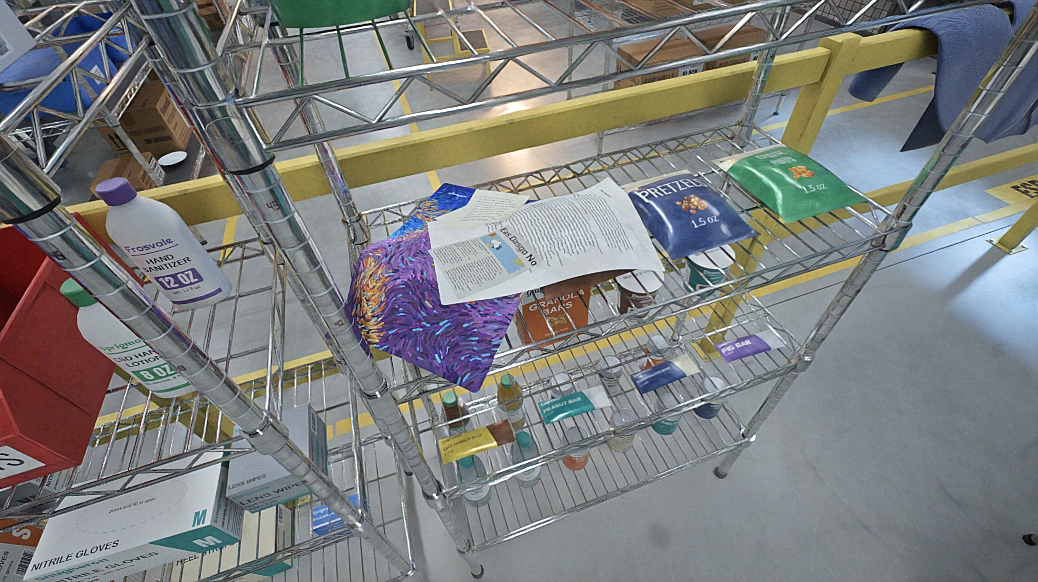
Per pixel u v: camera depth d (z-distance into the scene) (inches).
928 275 69.53
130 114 87.58
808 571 43.97
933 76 116.62
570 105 29.81
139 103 89.50
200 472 26.66
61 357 18.11
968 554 44.17
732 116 108.12
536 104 118.84
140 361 17.44
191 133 100.96
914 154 92.52
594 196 26.26
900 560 44.15
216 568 35.22
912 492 48.34
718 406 42.84
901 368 58.70
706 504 48.70
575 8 175.34
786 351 61.52
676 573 44.49
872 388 56.98
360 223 27.67
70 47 74.60
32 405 16.31
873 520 46.70
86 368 19.18
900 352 60.37
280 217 12.18
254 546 36.15
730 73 32.04
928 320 63.70
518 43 151.83
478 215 26.72
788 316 65.63
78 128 12.23
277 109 126.22
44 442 16.36
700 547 45.92
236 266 80.56
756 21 153.15
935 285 68.07
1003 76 18.60
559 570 45.25
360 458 31.33
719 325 57.26
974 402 54.92
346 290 74.70
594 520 48.25
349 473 53.35
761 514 47.71
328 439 56.44
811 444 52.53
